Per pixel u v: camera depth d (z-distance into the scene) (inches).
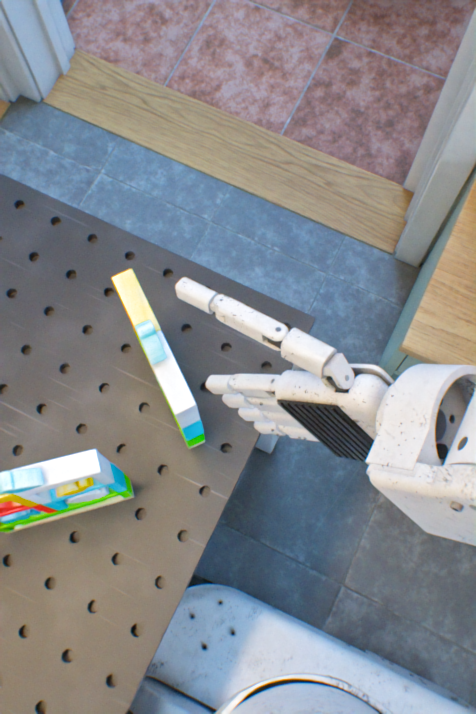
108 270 33.42
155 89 70.56
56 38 67.31
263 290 64.49
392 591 56.95
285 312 32.66
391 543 58.00
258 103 70.08
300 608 56.71
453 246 45.68
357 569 57.47
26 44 64.22
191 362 32.06
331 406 17.41
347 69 71.00
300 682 12.56
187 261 33.47
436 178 51.58
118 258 33.58
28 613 29.16
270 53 71.70
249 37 72.29
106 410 31.50
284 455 60.19
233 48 71.96
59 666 28.57
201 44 72.16
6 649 28.79
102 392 32.23
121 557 30.17
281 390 19.02
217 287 33.07
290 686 12.01
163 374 24.17
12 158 68.82
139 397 31.64
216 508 30.21
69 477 23.31
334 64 71.20
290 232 66.07
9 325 32.72
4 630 28.99
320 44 71.89
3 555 29.83
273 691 11.88
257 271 65.03
